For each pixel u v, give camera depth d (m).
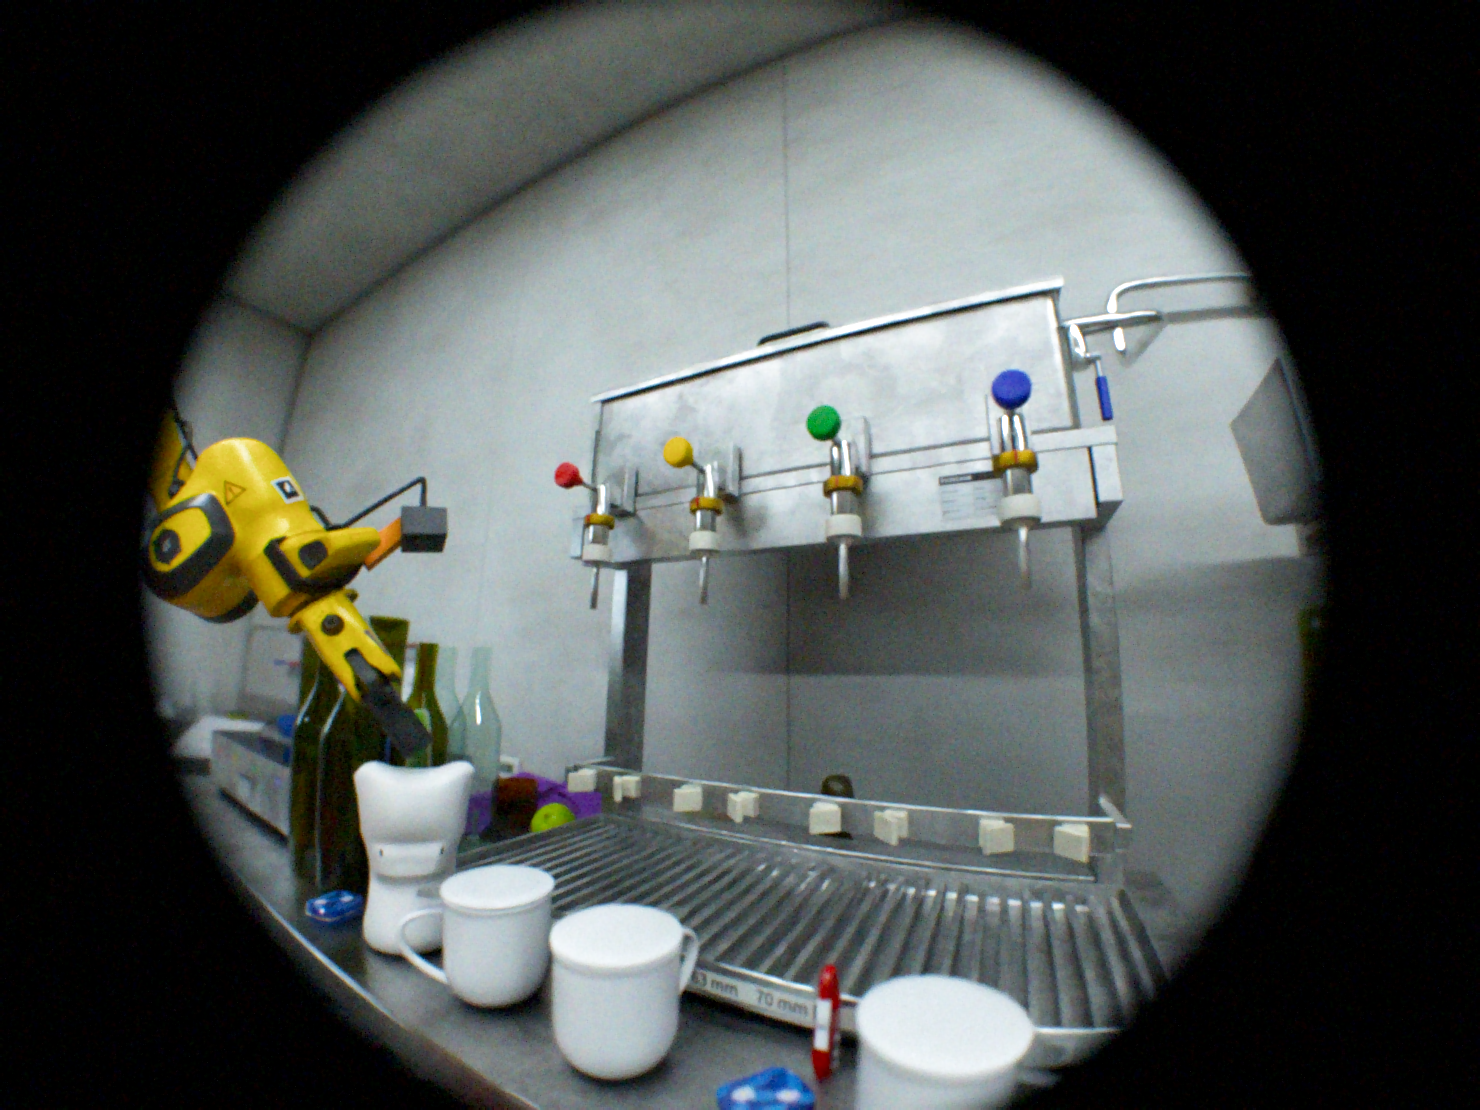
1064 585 0.807
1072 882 0.539
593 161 1.606
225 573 0.433
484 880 0.418
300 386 2.480
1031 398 0.546
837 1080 0.310
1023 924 0.503
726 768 1.017
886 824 0.513
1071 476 0.514
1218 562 0.707
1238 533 0.698
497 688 1.349
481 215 1.885
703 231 1.306
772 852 0.697
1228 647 0.683
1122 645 0.753
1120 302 0.827
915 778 0.859
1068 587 0.804
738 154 1.305
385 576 1.703
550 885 0.423
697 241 1.308
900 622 0.916
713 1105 0.286
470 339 1.721
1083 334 0.591
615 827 0.807
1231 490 0.711
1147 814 0.695
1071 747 0.762
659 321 1.314
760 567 1.060
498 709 1.335
